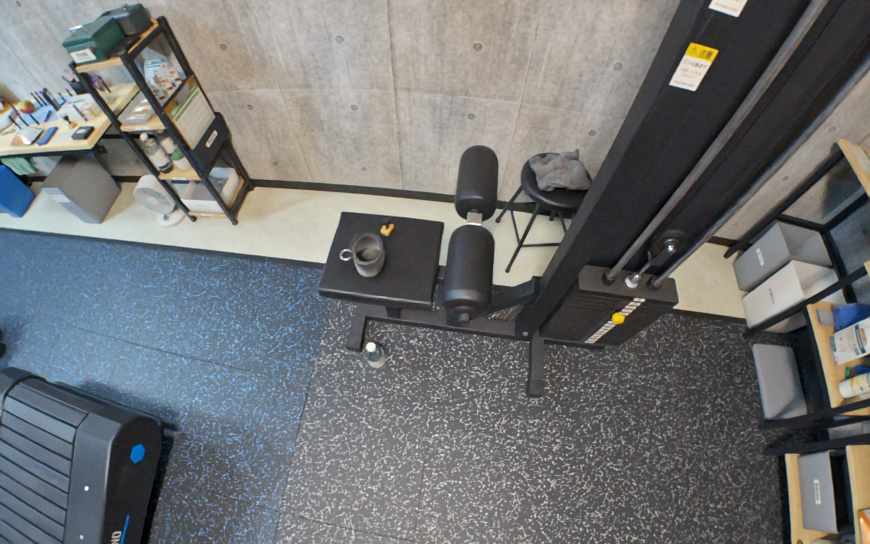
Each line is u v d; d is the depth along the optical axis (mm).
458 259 777
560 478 1221
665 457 1228
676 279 1577
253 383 1405
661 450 1241
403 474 1248
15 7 917
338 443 1300
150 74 1228
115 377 1410
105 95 1212
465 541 1138
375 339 1483
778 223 1302
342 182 1775
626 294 978
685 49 391
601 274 1008
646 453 1240
